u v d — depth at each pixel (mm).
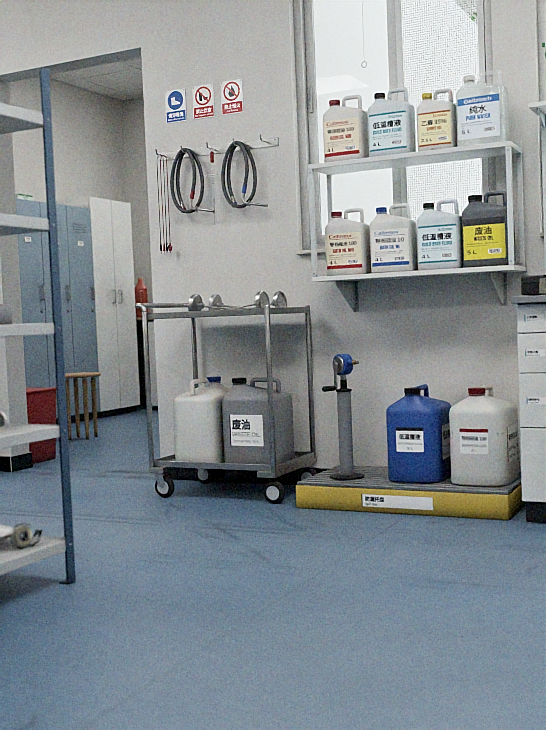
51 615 2645
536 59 3925
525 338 3454
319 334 4433
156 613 2624
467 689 2012
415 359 4233
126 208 8493
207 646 2342
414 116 4034
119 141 9264
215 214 4638
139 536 3580
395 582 2832
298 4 4420
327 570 2995
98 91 8874
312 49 4440
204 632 2448
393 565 3023
